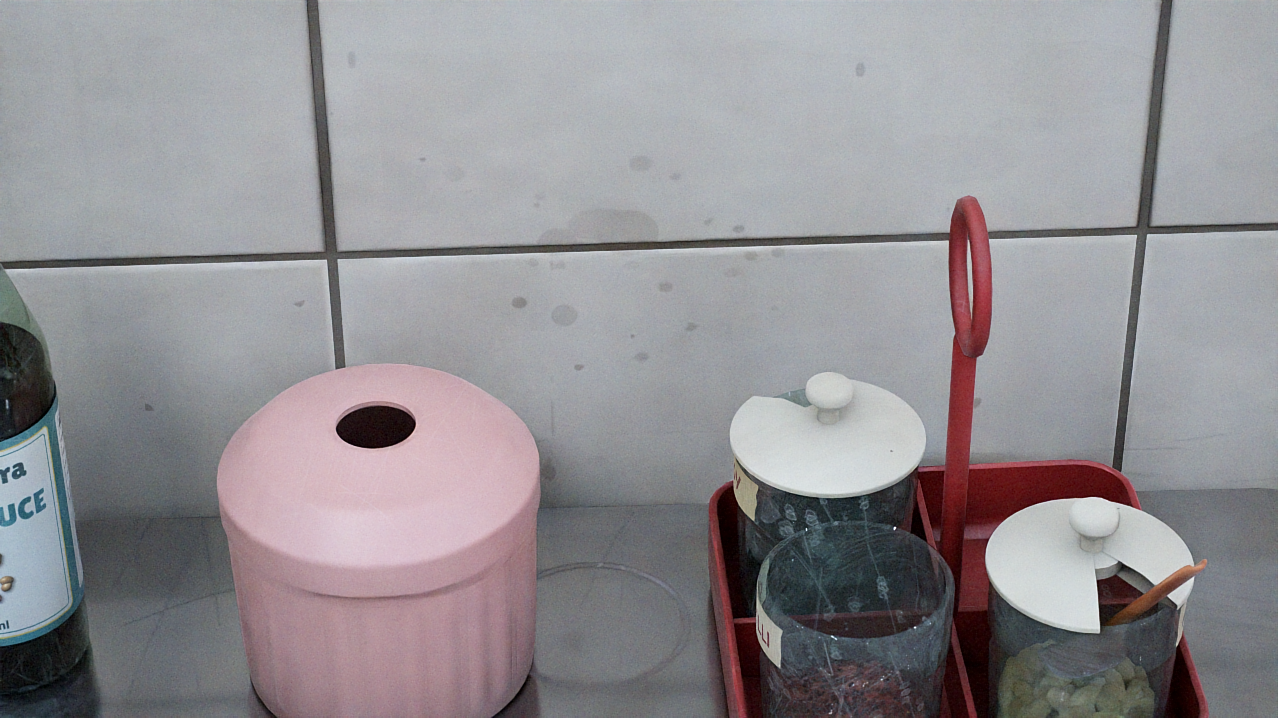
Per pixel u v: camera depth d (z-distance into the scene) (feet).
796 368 3.783
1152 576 3.251
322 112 3.544
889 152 3.606
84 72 3.492
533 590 3.491
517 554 3.402
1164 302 3.750
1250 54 3.551
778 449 3.446
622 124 3.566
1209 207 3.672
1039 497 3.729
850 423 3.474
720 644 3.542
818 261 3.692
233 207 3.606
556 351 3.750
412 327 3.719
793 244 3.682
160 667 3.575
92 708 3.515
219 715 3.504
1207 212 3.676
